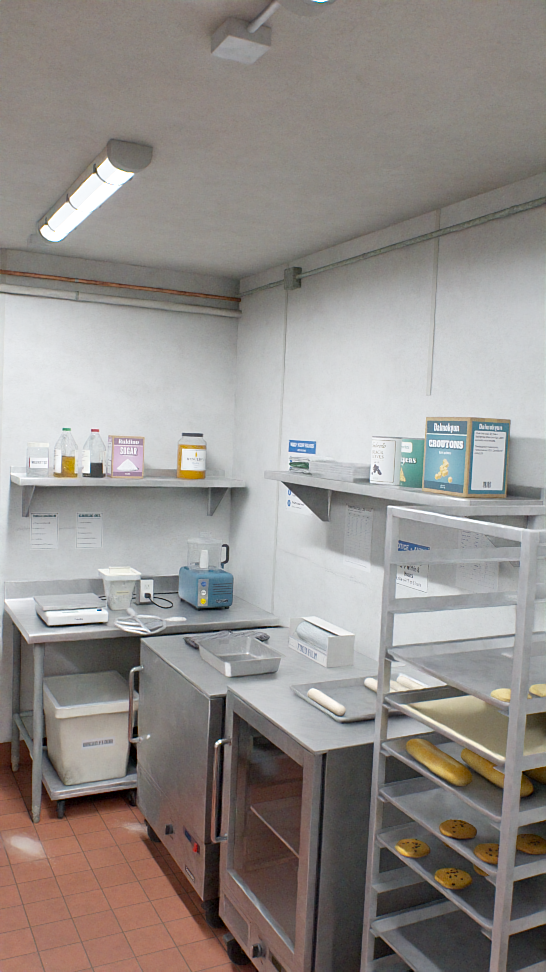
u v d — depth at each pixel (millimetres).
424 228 3101
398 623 3231
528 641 1688
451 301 2954
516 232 2656
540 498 2534
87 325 4281
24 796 3932
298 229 3430
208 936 2904
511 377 2674
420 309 3120
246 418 4548
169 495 4563
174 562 4609
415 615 3131
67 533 4323
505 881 1719
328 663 3200
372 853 2172
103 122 2294
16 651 4161
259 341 4406
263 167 2636
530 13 1595
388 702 2150
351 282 3570
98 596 4389
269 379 4292
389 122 2203
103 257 4184
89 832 3615
